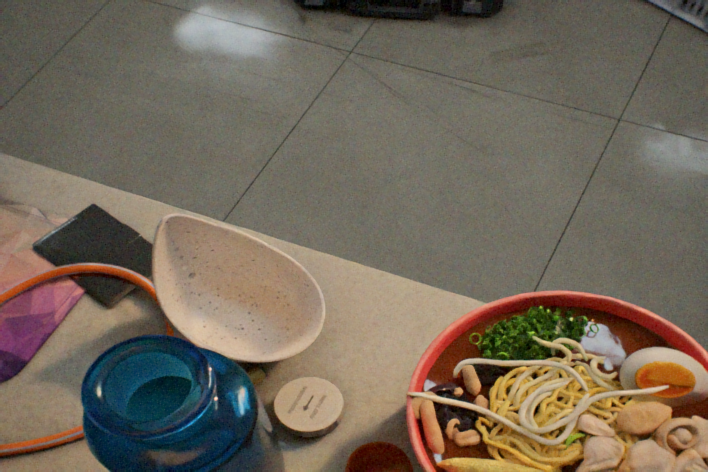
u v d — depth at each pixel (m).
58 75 2.056
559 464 0.533
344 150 1.902
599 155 1.872
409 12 2.096
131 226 0.741
